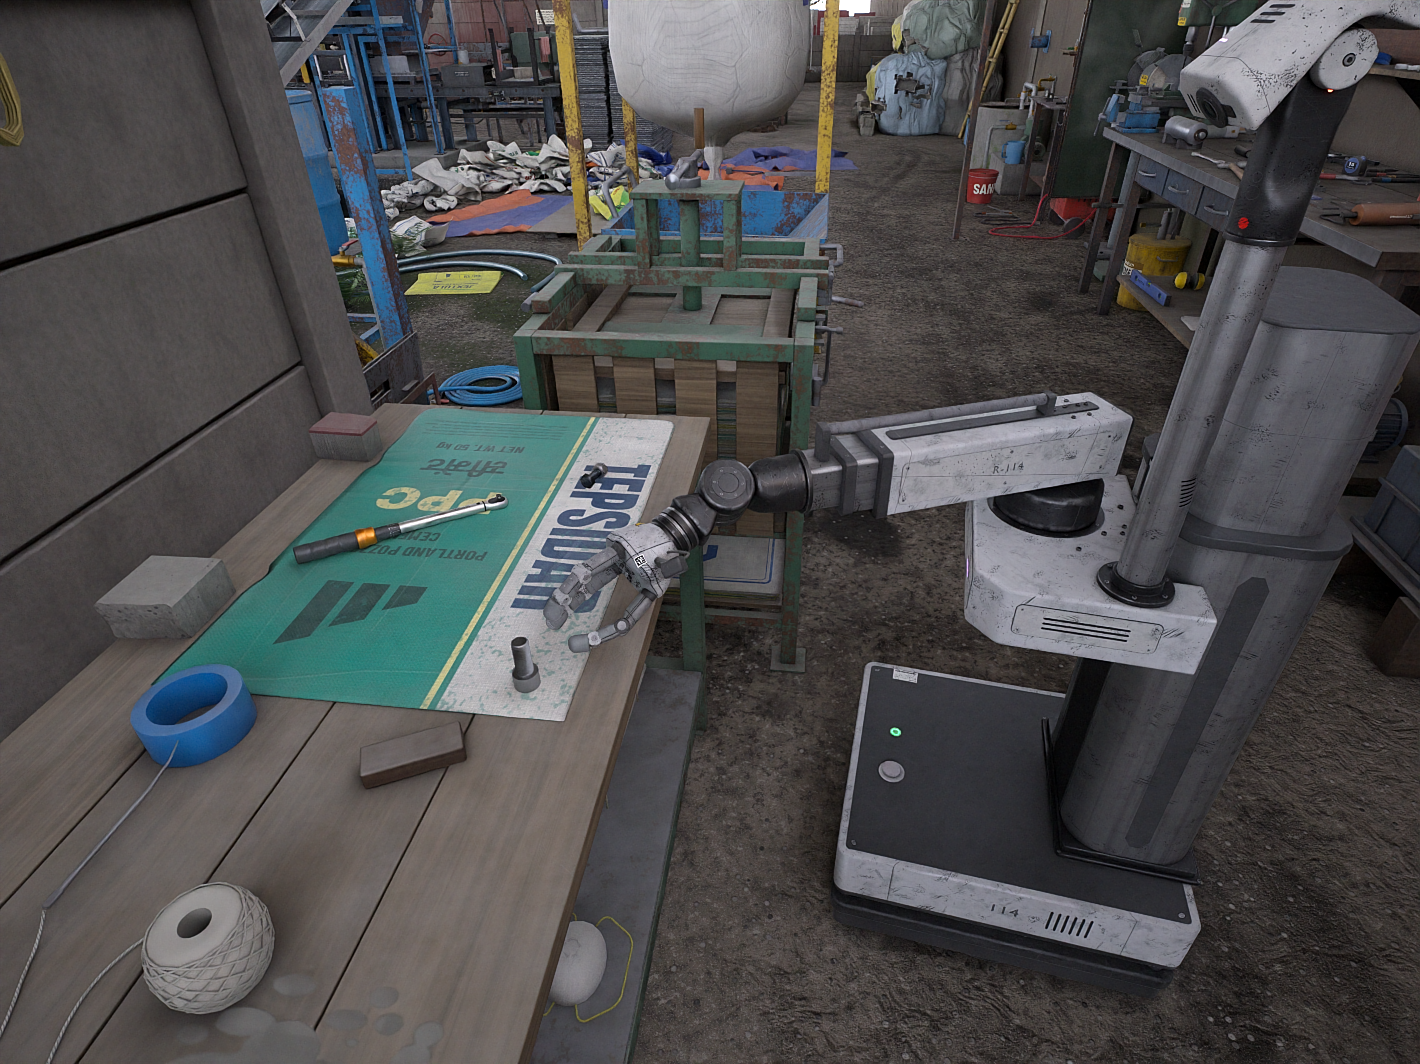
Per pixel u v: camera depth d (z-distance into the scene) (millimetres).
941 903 1324
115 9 1031
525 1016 606
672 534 924
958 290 4733
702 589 1663
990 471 1021
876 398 3452
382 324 2911
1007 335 4083
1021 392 3484
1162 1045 1301
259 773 804
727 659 2084
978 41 9813
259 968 619
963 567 2410
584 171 3604
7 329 922
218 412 1258
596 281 1927
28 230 935
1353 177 2898
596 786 784
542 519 1194
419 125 9447
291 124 1334
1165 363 3740
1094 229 4466
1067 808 1329
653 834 1419
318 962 643
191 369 1198
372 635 977
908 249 5539
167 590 963
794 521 1812
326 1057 584
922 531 2577
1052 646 1014
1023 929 1305
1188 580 1006
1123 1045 1301
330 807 769
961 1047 1302
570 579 873
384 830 746
